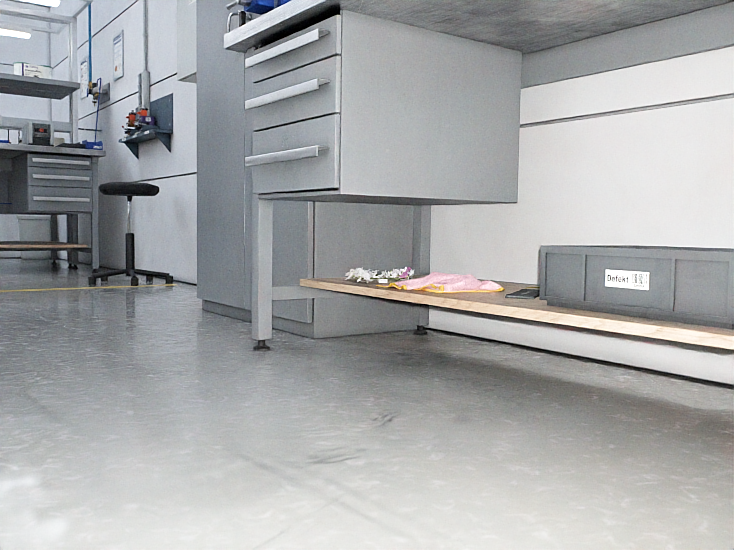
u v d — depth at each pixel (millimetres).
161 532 795
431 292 1652
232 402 1388
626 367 1805
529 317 1332
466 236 2280
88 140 6032
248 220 2494
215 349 1983
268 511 858
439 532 806
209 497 900
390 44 1651
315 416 1293
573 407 1387
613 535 804
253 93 1901
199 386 1522
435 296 1554
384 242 2335
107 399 1397
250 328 2403
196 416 1282
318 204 2175
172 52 4367
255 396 1440
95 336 2183
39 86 5252
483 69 1832
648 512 872
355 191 1618
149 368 1706
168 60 4427
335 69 1571
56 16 5399
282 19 1670
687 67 1657
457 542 780
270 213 1966
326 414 1308
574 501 904
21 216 6799
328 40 1591
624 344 1815
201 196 2834
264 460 1046
